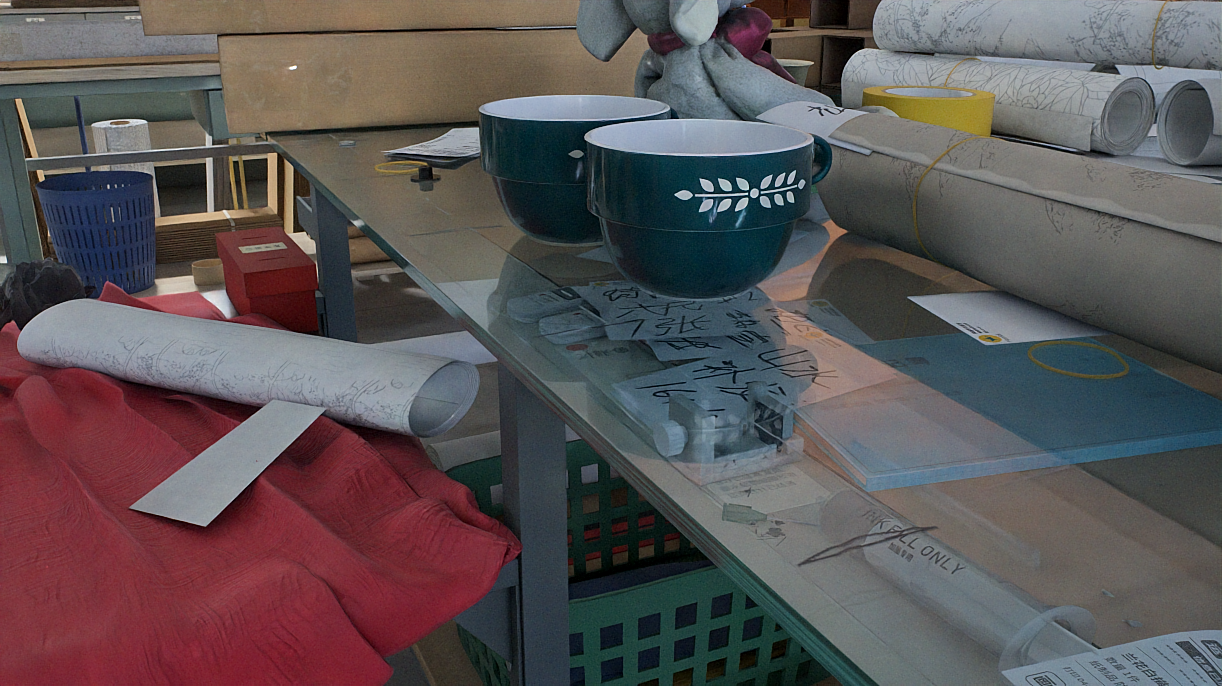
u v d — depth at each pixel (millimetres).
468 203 784
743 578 319
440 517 831
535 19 1184
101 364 1113
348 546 823
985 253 546
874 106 901
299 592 761
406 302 3260
